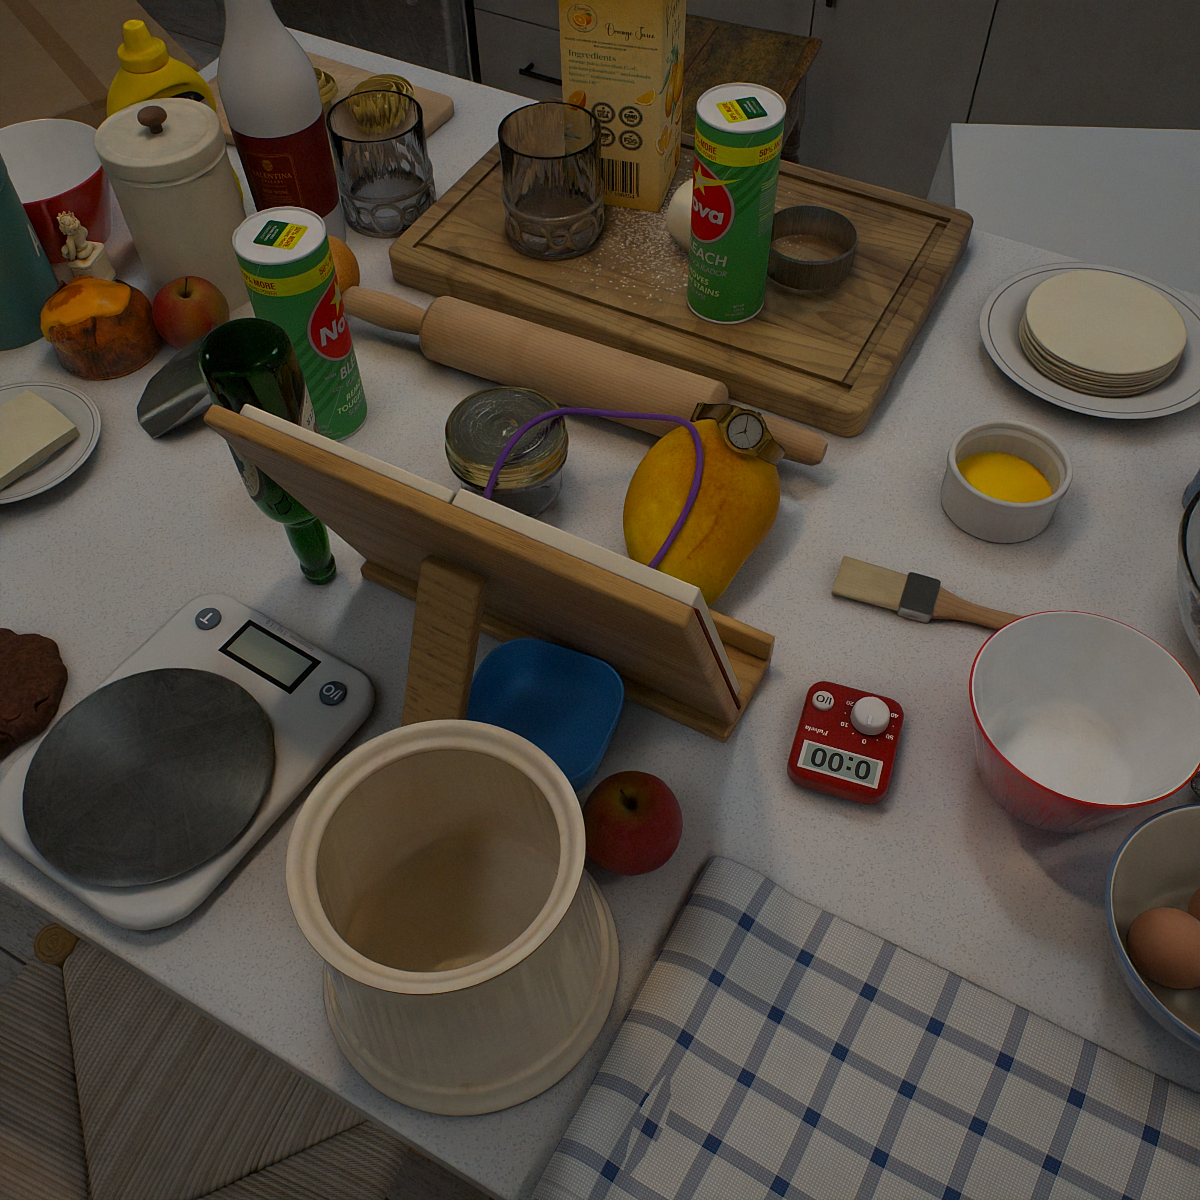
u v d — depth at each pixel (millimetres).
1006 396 990
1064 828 737
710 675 662
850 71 2277
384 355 1033
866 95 2296
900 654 835
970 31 2113
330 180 1066
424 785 667
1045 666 782
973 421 973
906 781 774
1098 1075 656
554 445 863
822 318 1008
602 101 1026
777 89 1967
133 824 738
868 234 1077
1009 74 2133
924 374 1008
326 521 791
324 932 565
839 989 687
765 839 751
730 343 991
